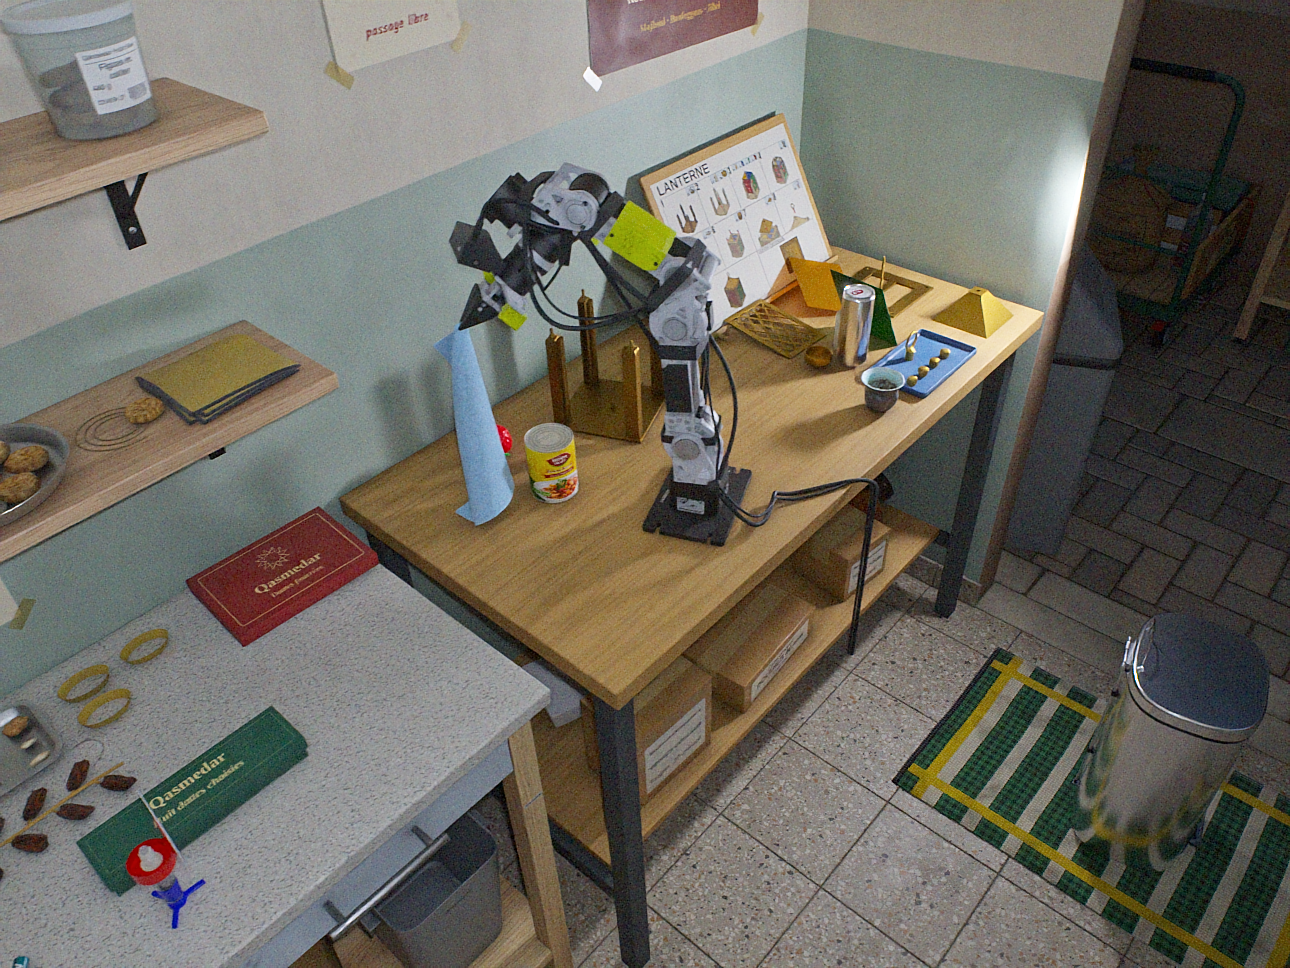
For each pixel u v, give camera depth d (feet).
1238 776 6.790
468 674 4.176
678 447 4.645
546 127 5.222
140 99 3.157
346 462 5.121
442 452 5.426
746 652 6.412
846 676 7.663
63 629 4.288
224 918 3.361
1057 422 7.757
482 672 4.181
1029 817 6.623
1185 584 8.281
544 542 4.812
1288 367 10.789
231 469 4.609
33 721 4.047
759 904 6.239
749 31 6.163
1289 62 10.791
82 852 3.579
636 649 4.248
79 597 4.285
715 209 6.254
